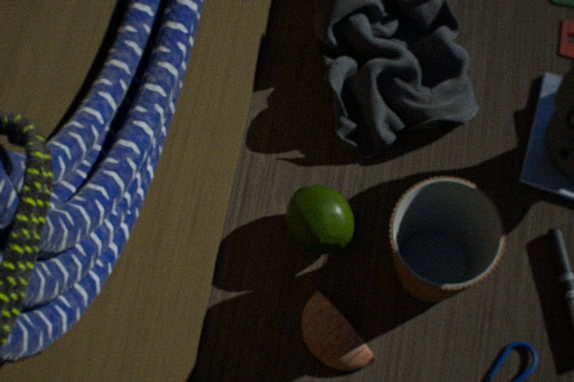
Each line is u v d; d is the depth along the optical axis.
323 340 0.769
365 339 0.788
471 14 0.909
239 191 0.847
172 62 0.384
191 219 0.673
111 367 0.497
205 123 0.670
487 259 0.726
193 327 0.751
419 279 0.693
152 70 0.379
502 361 0.768
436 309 0.794
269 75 0.893
